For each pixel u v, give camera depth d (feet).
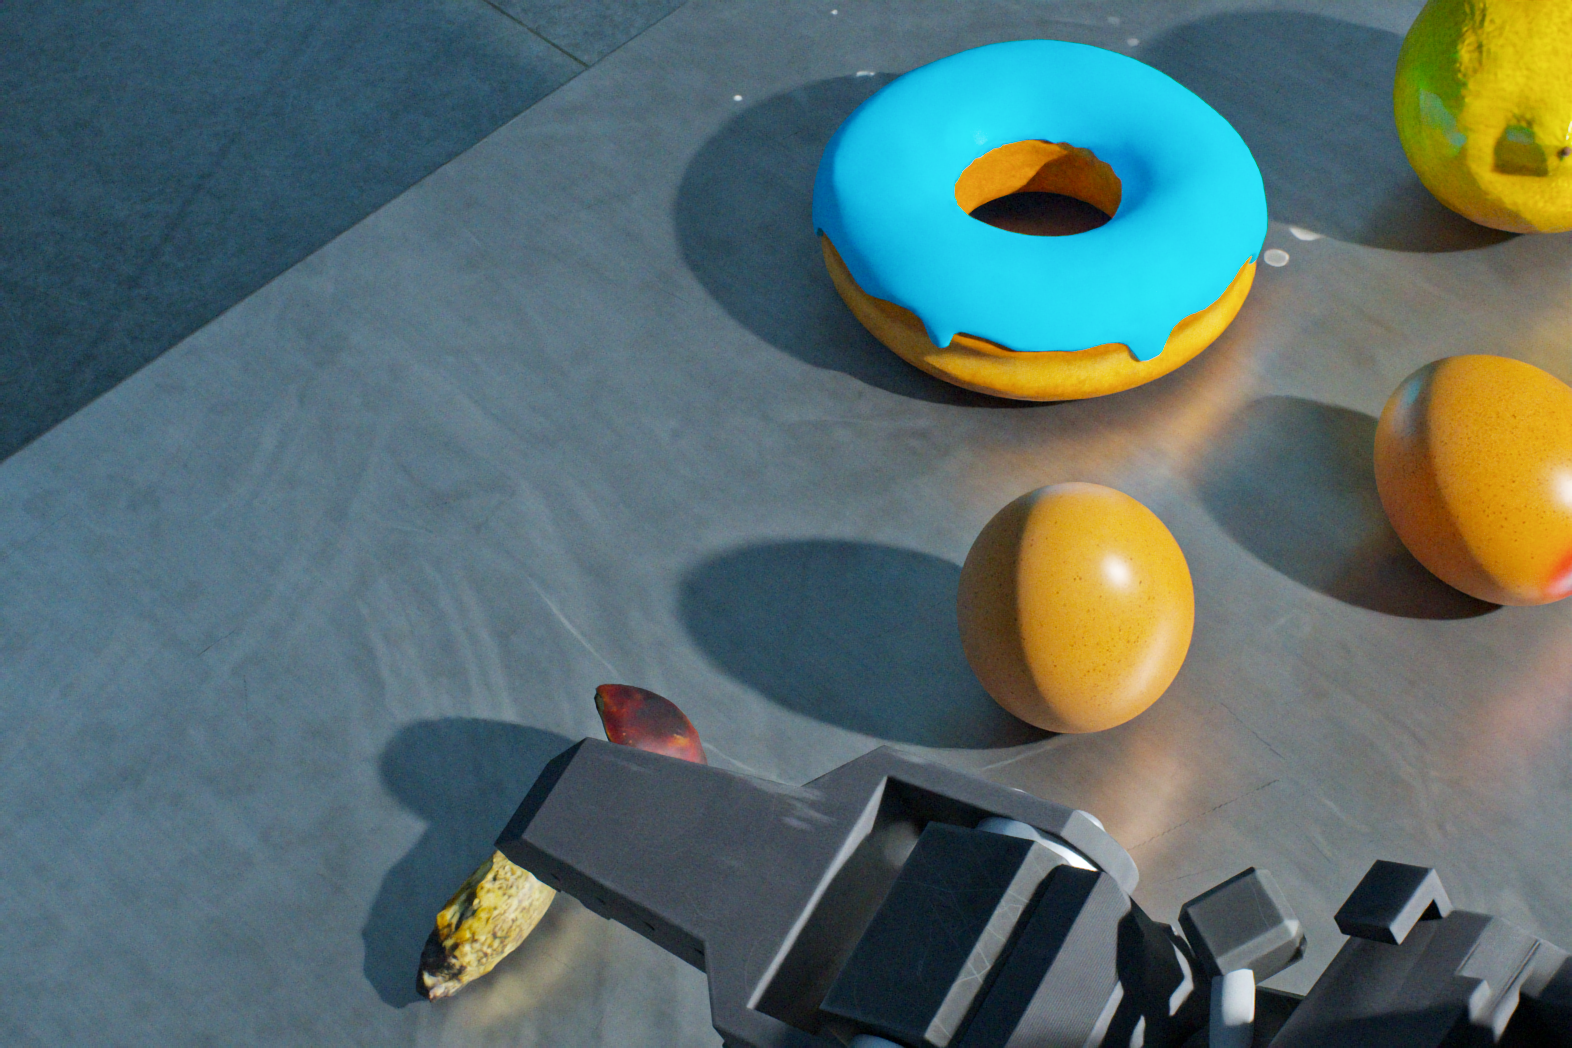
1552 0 1.797
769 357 1.905
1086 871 1.025
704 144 2.057
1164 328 1.796
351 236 2.005
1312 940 1.575
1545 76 1.784
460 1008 1.569
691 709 1.704
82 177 6.239
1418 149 1.866
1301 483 1.808
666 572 1.779
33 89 6.455
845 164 1.889
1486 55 1.800
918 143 1.901
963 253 1.800
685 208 2.011
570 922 1.604
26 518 1.833
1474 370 1.681
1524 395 1.654
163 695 1.729
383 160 6.235
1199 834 1.627
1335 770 1.654
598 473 1.839
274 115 6.356
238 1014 1.572
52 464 1.865
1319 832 1.624
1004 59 1.938
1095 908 1.013
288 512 1.827
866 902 1.117
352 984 1.582
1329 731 1.673
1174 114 1.886
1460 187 1.848
